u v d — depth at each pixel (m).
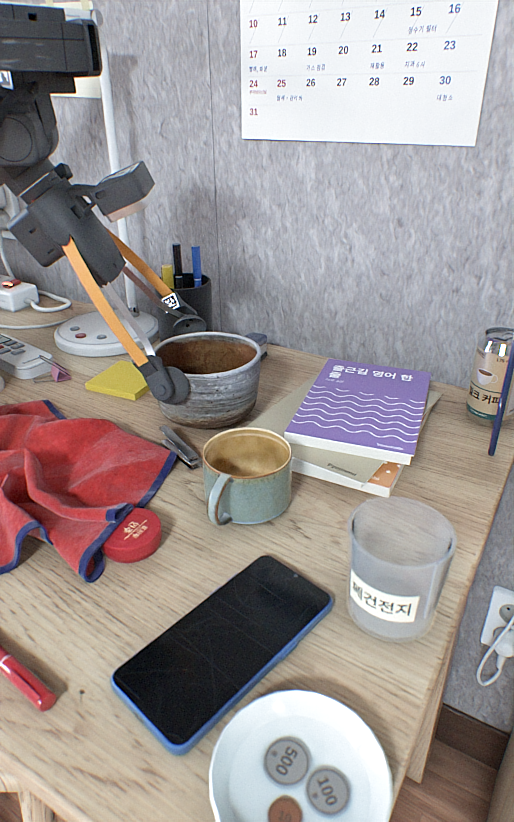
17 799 0.968
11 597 0.428
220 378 0.577
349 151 0.693
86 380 0.749
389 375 0.682
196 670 0.363
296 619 0.397
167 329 0.798
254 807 0.297
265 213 0.788
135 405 0.688
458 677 0.966
